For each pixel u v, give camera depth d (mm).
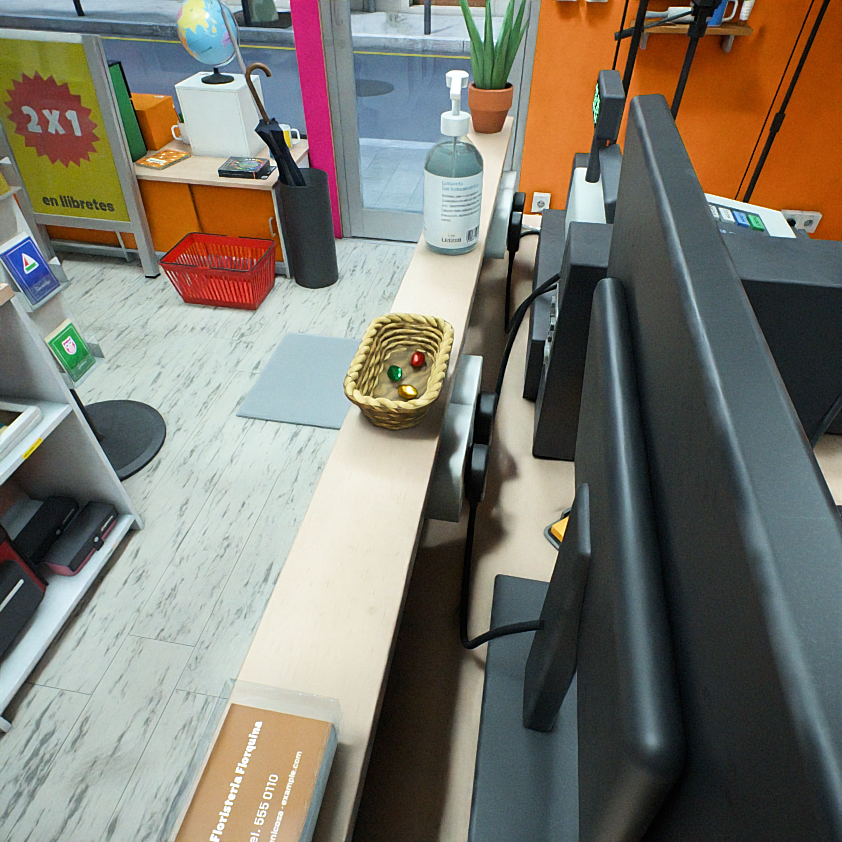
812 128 2499
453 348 577
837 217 2721
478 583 599
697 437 187
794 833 109
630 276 359
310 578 387
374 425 495
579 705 332
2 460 1295
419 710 508
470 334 925
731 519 151
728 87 2451
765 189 2692
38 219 2824
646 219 311
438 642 553
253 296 2636
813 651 117
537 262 920
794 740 110
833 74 2363
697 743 171
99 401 2236
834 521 139
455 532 645
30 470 1674
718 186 2717
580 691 329
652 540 229
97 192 2703
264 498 1893
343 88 2745
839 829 97
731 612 147
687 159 316
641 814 202
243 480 1949
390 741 490
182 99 2676
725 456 160
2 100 2541
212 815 263
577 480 441
